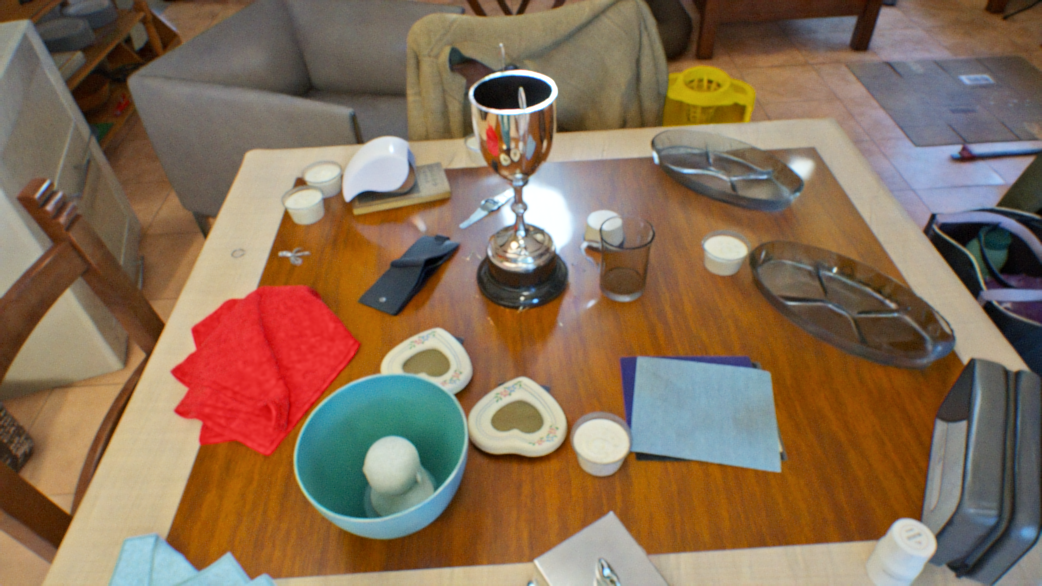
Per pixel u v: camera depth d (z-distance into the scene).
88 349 1.896
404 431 0.812
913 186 2.491
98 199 2.156
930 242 1.197
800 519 0.752
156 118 1.803
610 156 1.315
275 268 1.105
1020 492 0.630
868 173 1.232
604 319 0.991
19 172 1.669
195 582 0.715
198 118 1.746
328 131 1.624
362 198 1.214
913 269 1.044
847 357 0.920
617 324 0.982
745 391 0.879
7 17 2.178
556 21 1.360
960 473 0.662
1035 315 1.066
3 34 1.902
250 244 1.156
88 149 2.175
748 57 3.332
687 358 0.926
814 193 1.199
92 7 2.901
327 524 0.770
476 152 1.287
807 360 0.919
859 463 0.800
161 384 0.931
